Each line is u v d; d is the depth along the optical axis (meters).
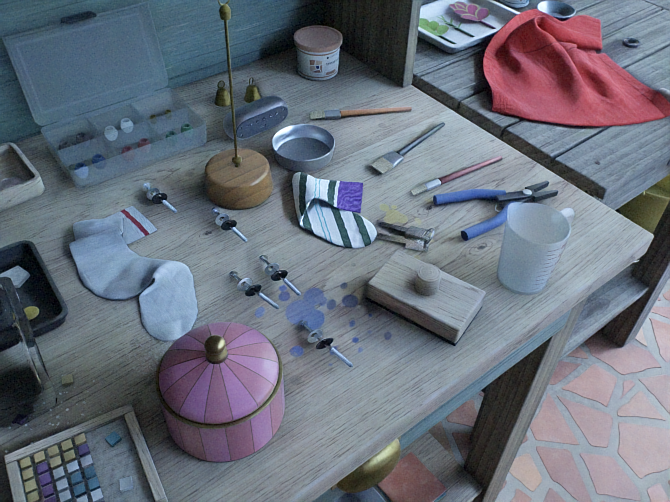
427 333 0.734
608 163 1.008
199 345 0.606
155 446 0.627
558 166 1.015
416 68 1.206
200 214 0.870
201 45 1.082
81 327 0.729
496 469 1.284
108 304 0.754
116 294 0.762
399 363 0.704
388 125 1.033
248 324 0.738
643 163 1.010
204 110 1.052
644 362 1.817
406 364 0.703
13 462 0.594
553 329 0.913
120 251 0.812
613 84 1.149
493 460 1.274
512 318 0.753
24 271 0.775
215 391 0.576
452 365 0.704
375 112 1.050
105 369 0.690
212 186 0.866
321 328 0.736
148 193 0.880
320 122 1.035
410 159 0.970
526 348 0.882
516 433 1.208
